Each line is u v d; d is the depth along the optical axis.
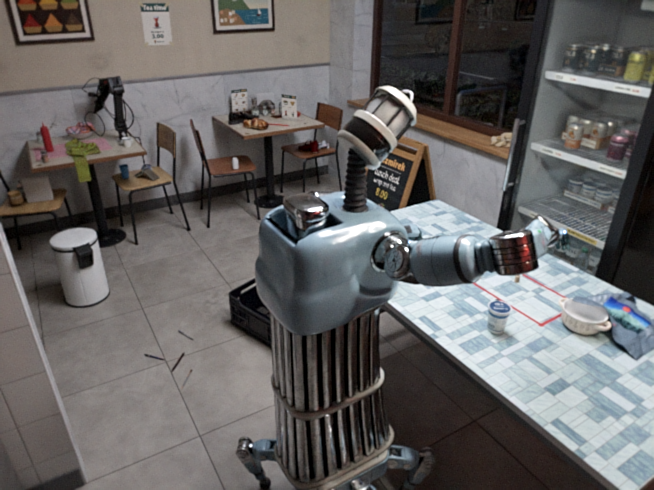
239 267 3.461
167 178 3.747
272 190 4.407
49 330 2.826
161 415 2.277
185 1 3.778
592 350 1.534
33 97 3.524
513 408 1.347
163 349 2.687
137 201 4.234
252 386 2.445
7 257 1.465
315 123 4.035
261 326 2.677
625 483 1.121
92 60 3.620
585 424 1.275
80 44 3.539
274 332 1.461
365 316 1.415
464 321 1.667
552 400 1.350
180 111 4.107
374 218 1.300
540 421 1.285
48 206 3.281
